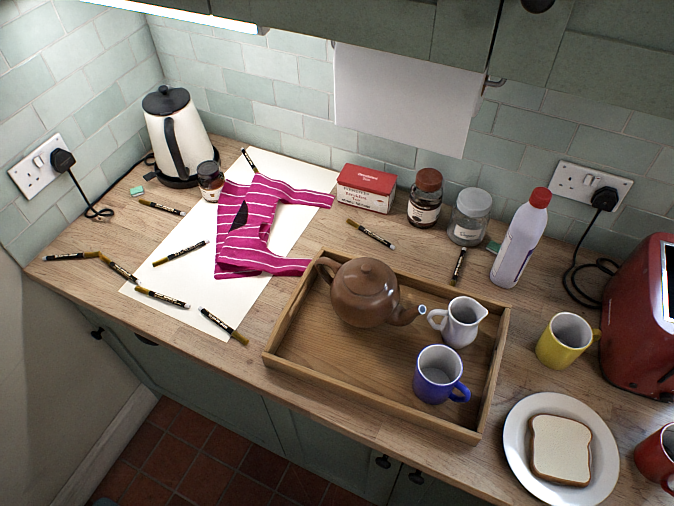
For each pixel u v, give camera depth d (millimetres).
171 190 1225
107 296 1018
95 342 1393
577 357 847
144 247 1104
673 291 811
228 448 1685
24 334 1141
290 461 1507
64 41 974
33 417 1254
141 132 1275
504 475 771
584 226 1026
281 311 985
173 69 1245
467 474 774
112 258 1085
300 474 1624
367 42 592
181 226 1142
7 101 906
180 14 725
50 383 1275
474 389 858
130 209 1185
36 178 1016
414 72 671
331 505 1560
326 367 894
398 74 682
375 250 1082
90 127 1115
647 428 810
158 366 1379
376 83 709
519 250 900
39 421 1279
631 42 463
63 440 1396
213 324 967
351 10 569
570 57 495
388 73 688
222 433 1720
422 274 1036
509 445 783
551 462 763
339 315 899
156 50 1221
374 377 879
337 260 1038
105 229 1144
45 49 942
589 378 873
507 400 852
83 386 1405
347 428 829
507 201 1075
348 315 878
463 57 550
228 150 1322
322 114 1131
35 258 1091
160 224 1149
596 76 497
